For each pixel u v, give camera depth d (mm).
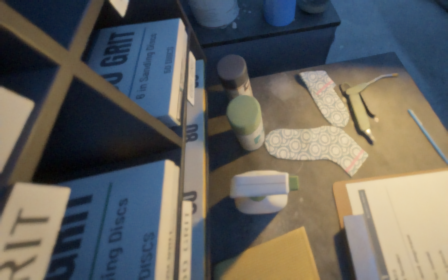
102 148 239
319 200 497
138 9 378
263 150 560
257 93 656
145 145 259
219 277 421
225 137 579
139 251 201
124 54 335
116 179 236
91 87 152
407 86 670
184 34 400
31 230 97
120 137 226
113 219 215
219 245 451
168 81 307
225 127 595
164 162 246
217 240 456
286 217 478
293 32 827
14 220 91
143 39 353
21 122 107
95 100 164
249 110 427
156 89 300
